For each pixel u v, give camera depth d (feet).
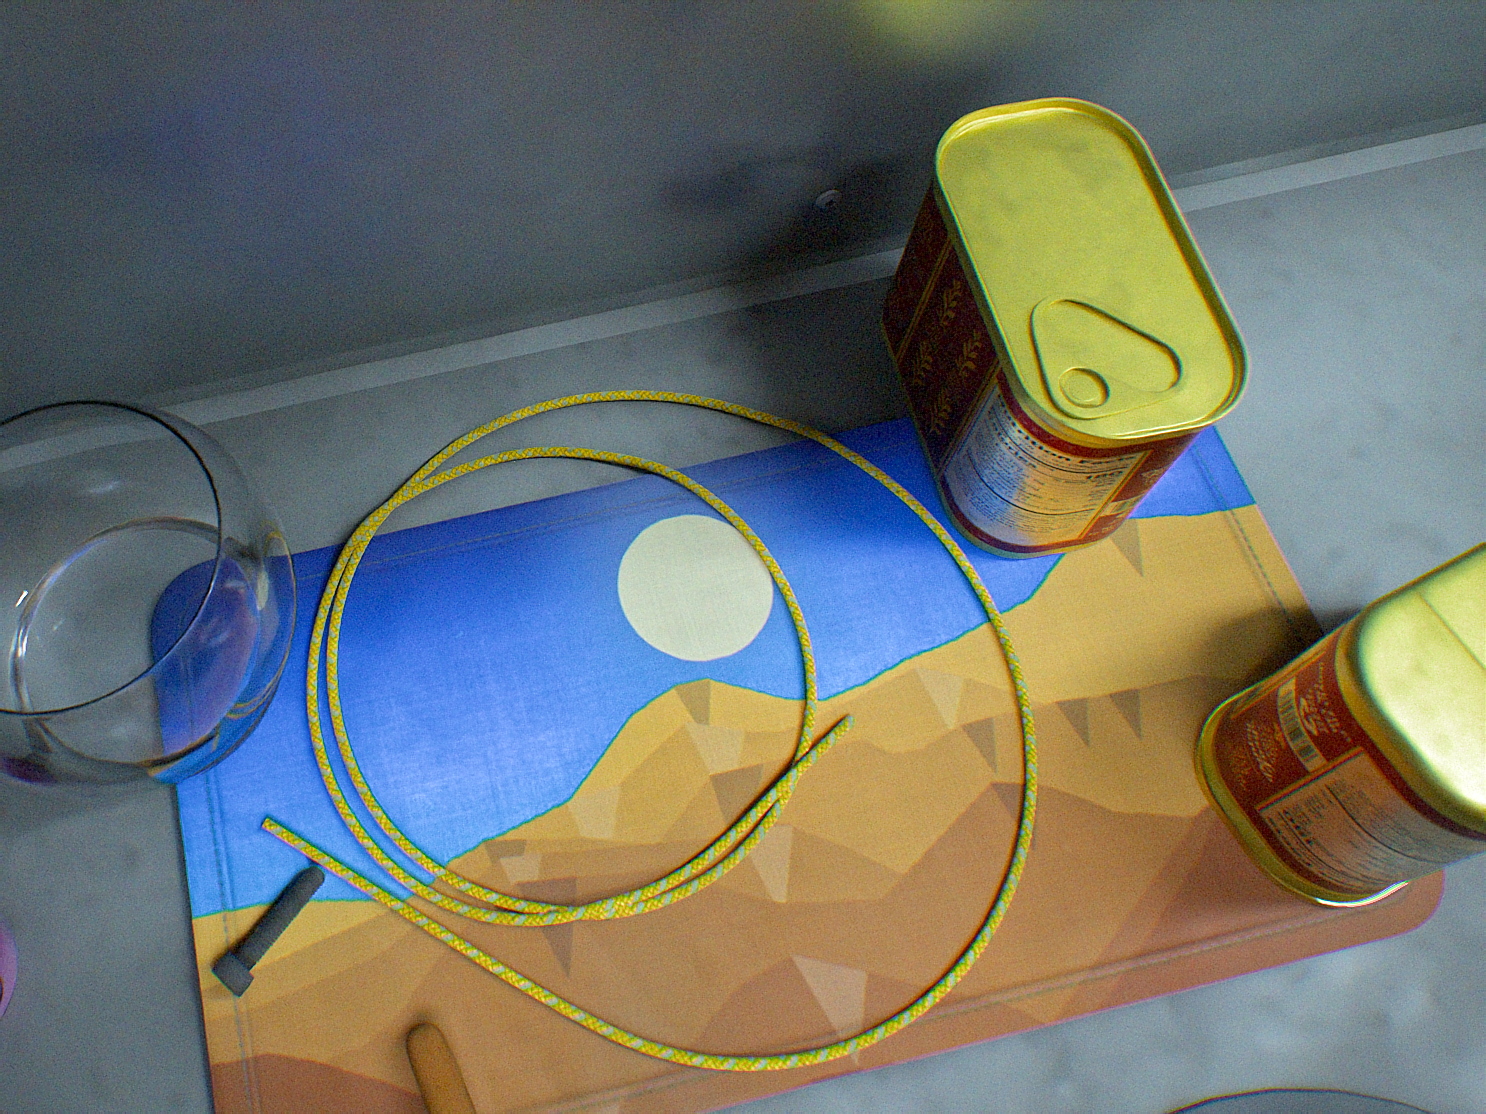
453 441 1.495
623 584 1.402
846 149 1.398
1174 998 1.214
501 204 1.352
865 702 1.336
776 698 1.342
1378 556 1.391
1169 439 1.186
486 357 1.541
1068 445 1.190
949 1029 1.202
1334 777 1.112
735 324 1.545
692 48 1.222
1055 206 1.273
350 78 1.162
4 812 1.333
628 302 1.553
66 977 1.262
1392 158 1.611
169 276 1.335
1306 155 1.601
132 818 1.325
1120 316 1.210
